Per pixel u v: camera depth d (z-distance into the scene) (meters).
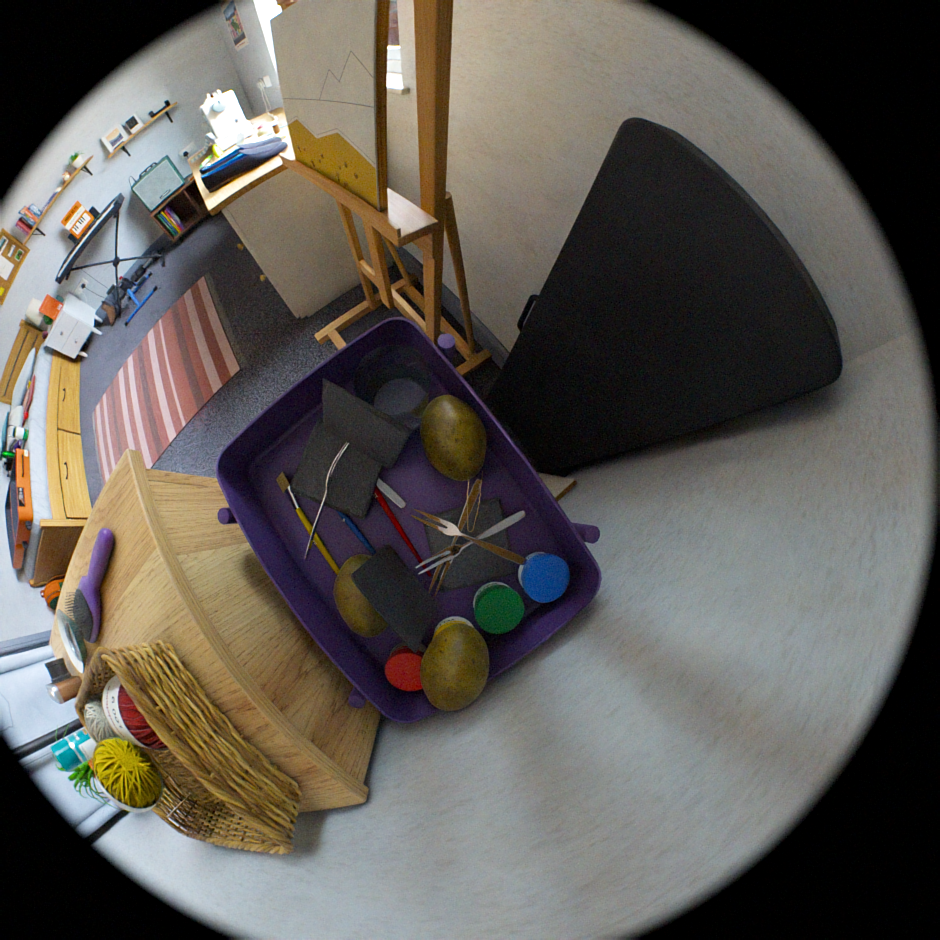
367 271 0.824
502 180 0.450
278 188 0.526
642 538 0.330
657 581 0.240
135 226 0.910
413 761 0.213
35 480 0.577
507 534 0.344
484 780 0.150
